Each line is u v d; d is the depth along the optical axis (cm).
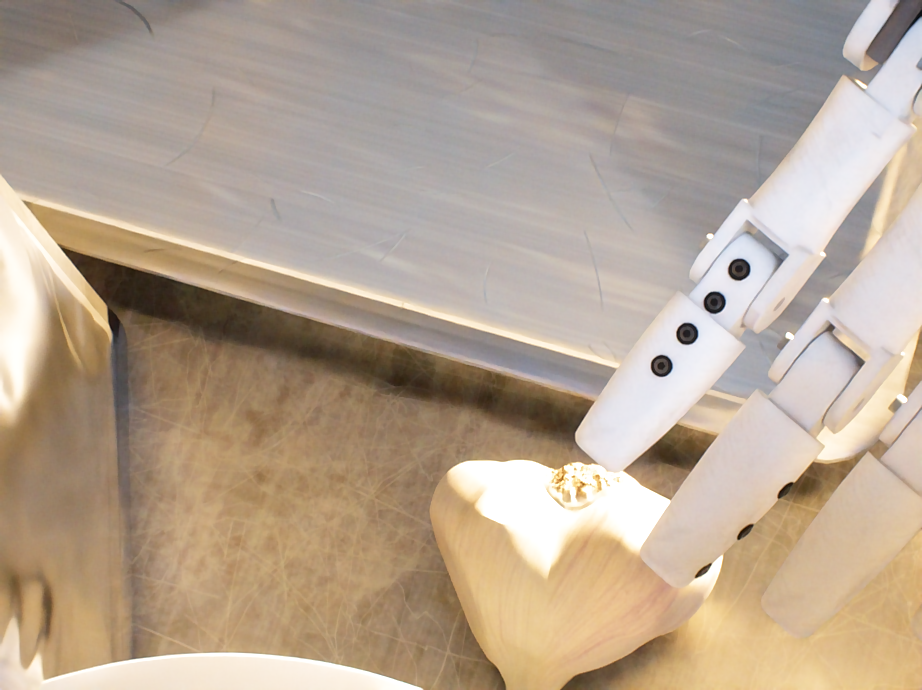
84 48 62.4
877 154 33.3
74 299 53.9
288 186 60.1
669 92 60.4
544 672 51.6
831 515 33.3
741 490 33.8
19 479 46.0
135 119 61.3
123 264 57.6
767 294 33.9
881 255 33.3
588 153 59.8
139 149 60.9
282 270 57.2
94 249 57.6
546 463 56.4
